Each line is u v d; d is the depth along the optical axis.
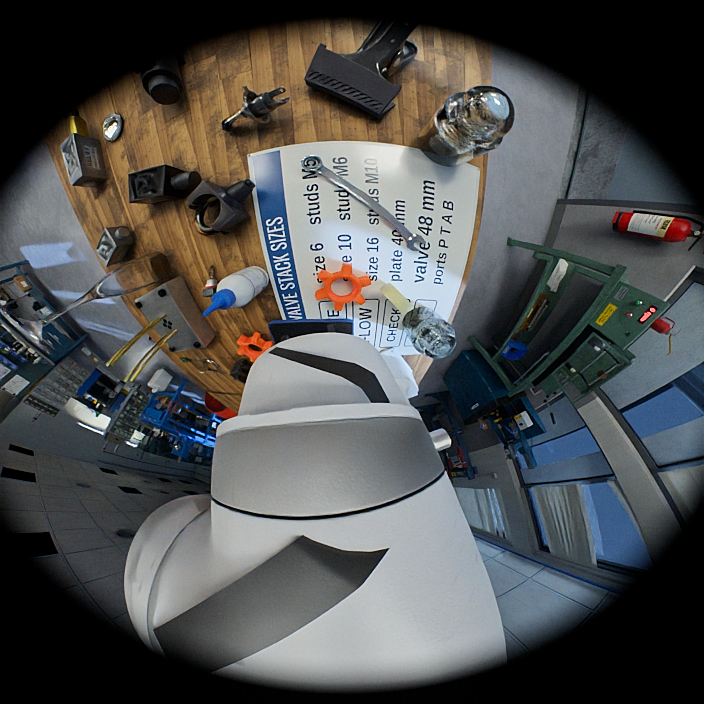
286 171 0.081
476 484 1.366
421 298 0.245
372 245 0.176
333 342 0.068
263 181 0.087
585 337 0.321
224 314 0.244
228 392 0.471
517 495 0.649
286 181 0.093
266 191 0.100
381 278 0.218
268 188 0.097
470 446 1.820
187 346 0.239
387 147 0.055
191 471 4.235
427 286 0.226
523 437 0.886
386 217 0.139
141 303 0.143
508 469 0.967
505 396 1.058
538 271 0.699
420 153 0.056
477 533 0.750
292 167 0.077
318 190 0.109
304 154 0.063
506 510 0.644
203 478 4.220
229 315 0.248
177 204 0.072
